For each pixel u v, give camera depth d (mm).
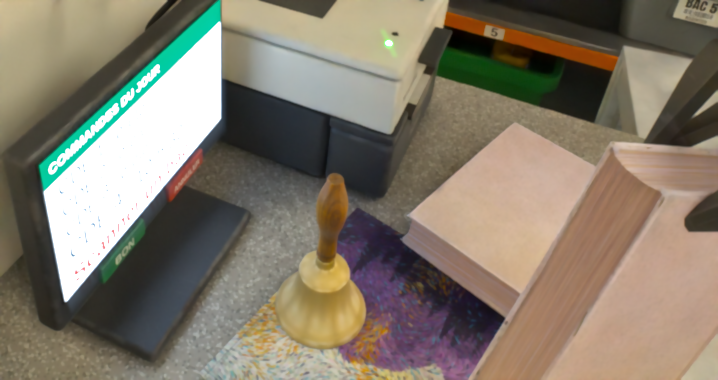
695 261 383
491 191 712
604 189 375
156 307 619
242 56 731
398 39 700
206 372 585
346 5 750
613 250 369
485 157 753
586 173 743
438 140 841
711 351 673
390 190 769
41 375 579
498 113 888
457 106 896
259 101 752
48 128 474
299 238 709
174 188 654
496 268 633
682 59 1086
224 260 683
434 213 684
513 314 424
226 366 590
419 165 804
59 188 485
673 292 393
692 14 1652
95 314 610
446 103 900
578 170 746
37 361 589
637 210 358
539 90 1898
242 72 742
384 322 631
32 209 470
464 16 1861
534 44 1806
